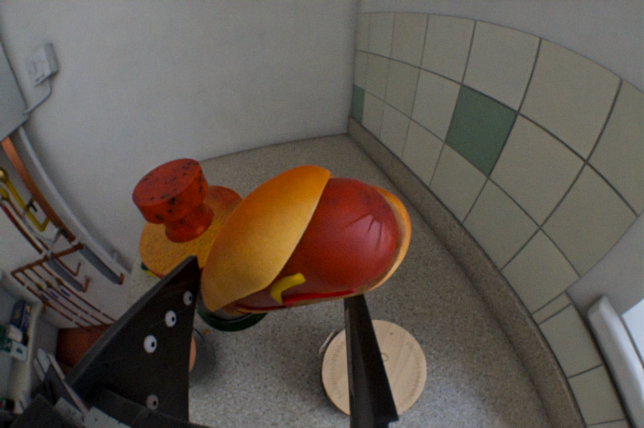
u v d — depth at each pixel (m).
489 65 0.210
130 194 0.570
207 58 0.415
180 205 0.164
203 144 0.570
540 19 0.115
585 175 0.140
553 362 0.179
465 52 0.234
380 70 0.442
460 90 0.274
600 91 0.091
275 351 0.272
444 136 0.336
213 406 0.211
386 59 0.407
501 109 0.221
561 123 0.151
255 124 0.588
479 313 0.302
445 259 0.375
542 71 0.147
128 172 0.521
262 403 0.223
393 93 0.429
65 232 0.433
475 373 0.239
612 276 0.118
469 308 0.309
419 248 0.393
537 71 0.153
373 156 0.579
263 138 0.627
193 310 0.089
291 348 0.276
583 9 0.060
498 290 0.282
